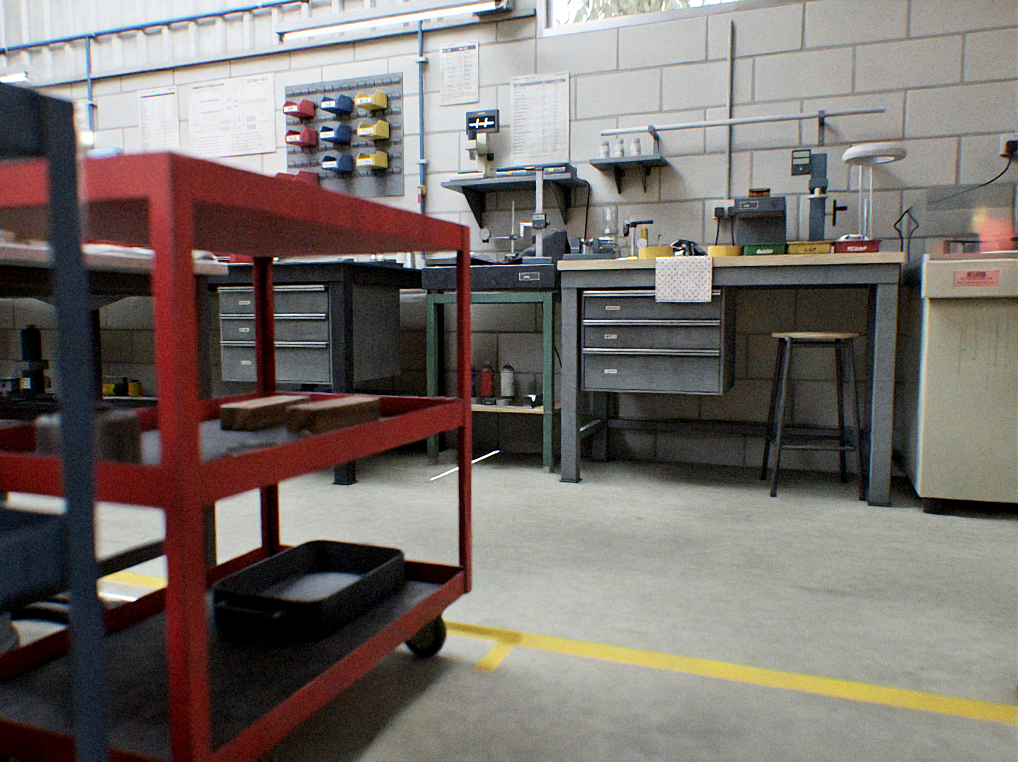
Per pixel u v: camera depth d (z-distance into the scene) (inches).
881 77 128.80
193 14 175.64
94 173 34.53
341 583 64.02
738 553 90.02
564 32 147.06
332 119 165.46
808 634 67.16
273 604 53.60
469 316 61.60
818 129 132.65
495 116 149.90
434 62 156.65
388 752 49.12
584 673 59.91
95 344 145.03
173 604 34.67
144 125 183.64
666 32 140.30
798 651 63.77
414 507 111.82
